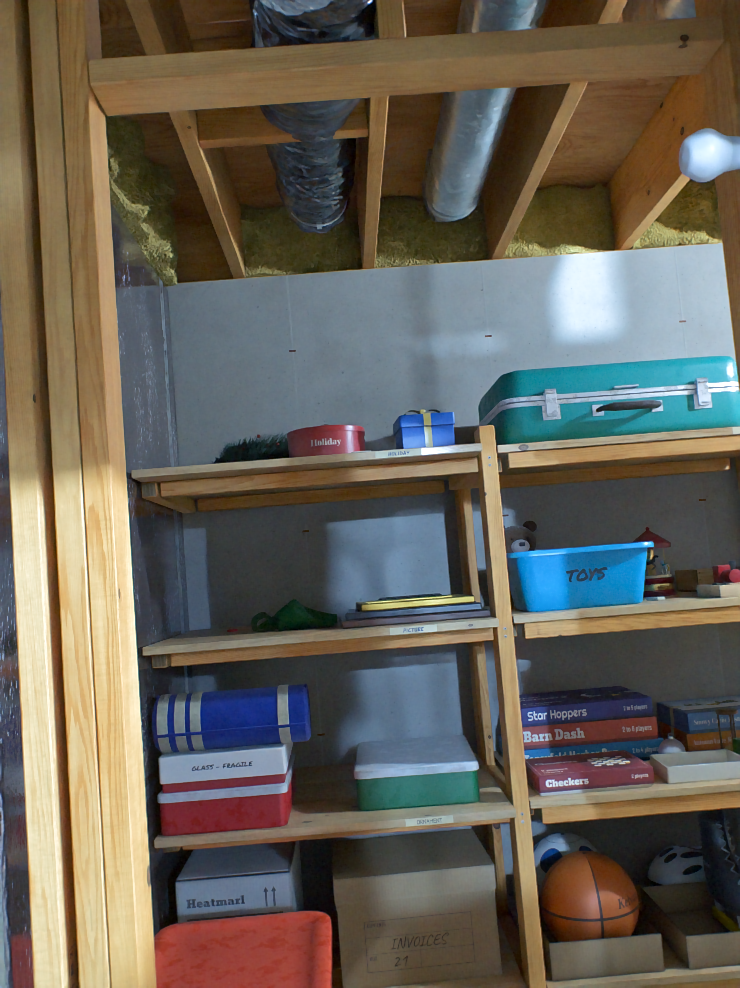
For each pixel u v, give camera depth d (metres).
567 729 2.480
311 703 2.770
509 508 2.826
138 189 2.314
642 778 2.193
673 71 1.349
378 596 2.799
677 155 2.385
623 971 2.153
